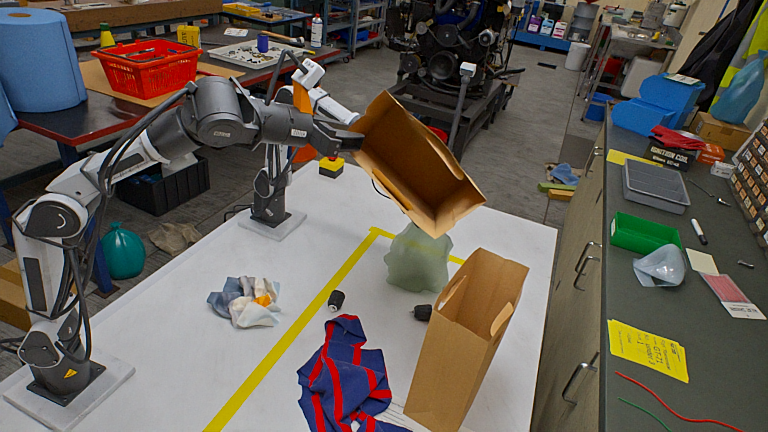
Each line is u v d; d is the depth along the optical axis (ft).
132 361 2.914
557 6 25.959
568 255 7.108
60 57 5.150
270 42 9.017
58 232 1.951
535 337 3.553
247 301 3.385
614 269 3.883
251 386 2.871
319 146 2.047
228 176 9.701
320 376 2.987
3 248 6.993
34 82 5.053
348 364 3.000
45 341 2.303
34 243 2.046
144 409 2.655
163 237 7.638
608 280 3.738
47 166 7.912
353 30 18.450
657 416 2.668
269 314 3.293
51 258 2.154
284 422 2.698
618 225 4.500
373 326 3.433
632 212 4.815
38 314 2.259
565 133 14.727
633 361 3.012
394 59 20.161
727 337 3.333
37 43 4.899
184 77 6.650
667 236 4.353
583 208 7.295
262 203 4.212
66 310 2.134
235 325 3.241
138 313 3.249
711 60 7.610
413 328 3.468
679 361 3.061
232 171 9.903
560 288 6.728
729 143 6.920
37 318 2.294
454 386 2.490
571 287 5.834
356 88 15.955
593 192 6.835
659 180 5.399
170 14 9.078
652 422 2.628
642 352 3.088
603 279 3.834
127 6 8.181
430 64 11.147
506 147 13.104
